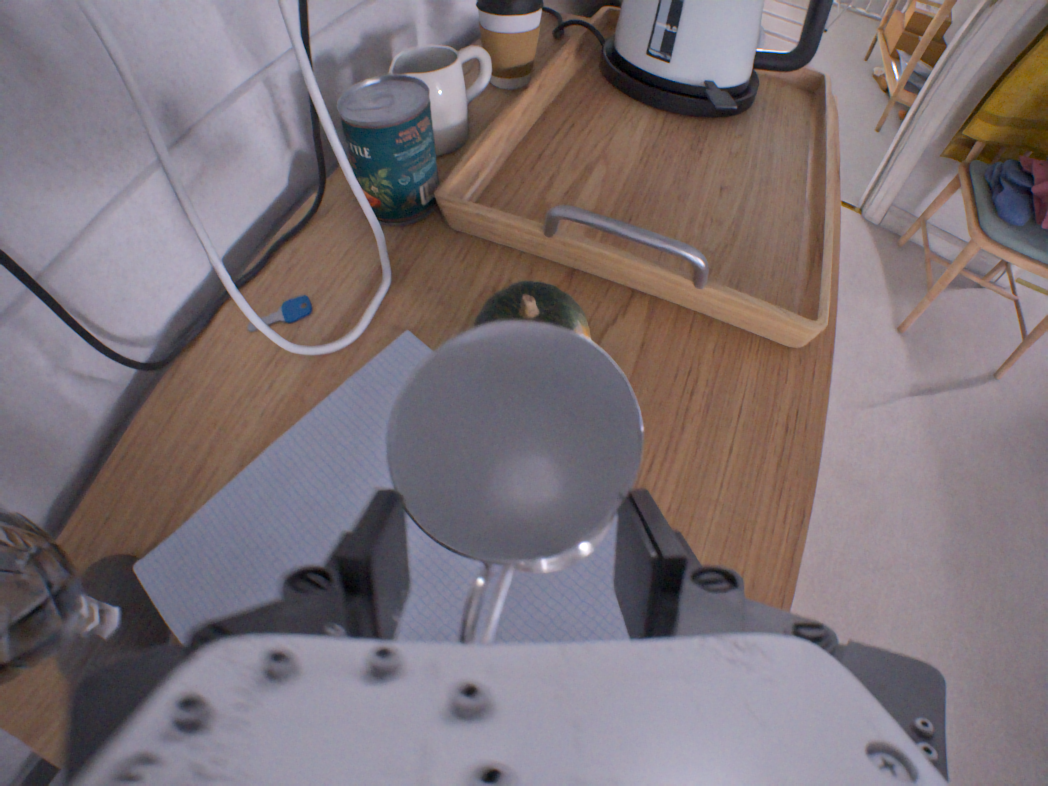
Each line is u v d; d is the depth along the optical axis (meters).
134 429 0.329
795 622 0.092
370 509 0.127
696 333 0.381
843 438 1.250
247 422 0.336
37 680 0.242
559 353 0.170
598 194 0.443
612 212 0.432
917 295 1.513
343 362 0.361
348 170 0.340
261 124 0.386
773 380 0.363
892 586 1.058
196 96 0.311
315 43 0.397
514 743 0.051
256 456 0.324
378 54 0.486
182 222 0.351
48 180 0.236
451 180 0.404
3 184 0.218
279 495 0.312
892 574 1.073
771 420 0.347
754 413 0.350
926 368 1.369
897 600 1.041
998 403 1.316
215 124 0.340
